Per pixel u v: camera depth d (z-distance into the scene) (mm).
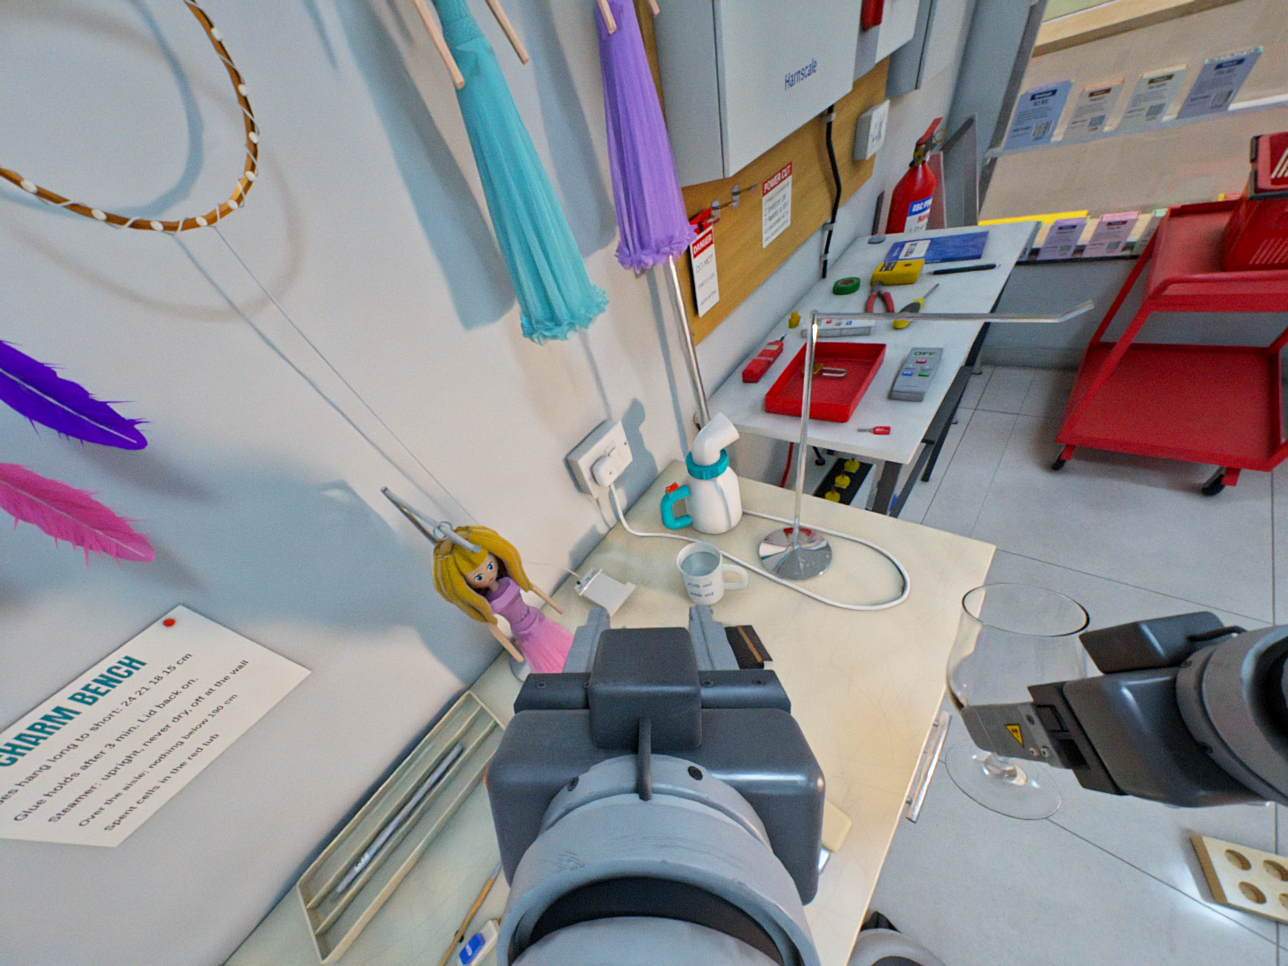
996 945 864
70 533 269
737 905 83
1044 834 946
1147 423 1374
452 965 446
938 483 1643
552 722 128
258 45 293
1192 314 1517
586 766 111
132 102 263
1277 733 139
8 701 310
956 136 1378
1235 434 1264
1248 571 1158
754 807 105
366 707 541
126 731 365
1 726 311
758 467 1305
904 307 889
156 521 336
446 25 286
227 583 385
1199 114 1239
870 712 486
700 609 220
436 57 369
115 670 346
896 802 427
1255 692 144
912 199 1217
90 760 353
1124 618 1171
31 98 239
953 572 564
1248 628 1078
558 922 79
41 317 265
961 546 585
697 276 701
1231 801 152
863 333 908
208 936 487
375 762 582
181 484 340
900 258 1075
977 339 1239
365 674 524
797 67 586
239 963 506
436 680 615
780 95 578
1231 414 1309
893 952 742
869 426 724
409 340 431
